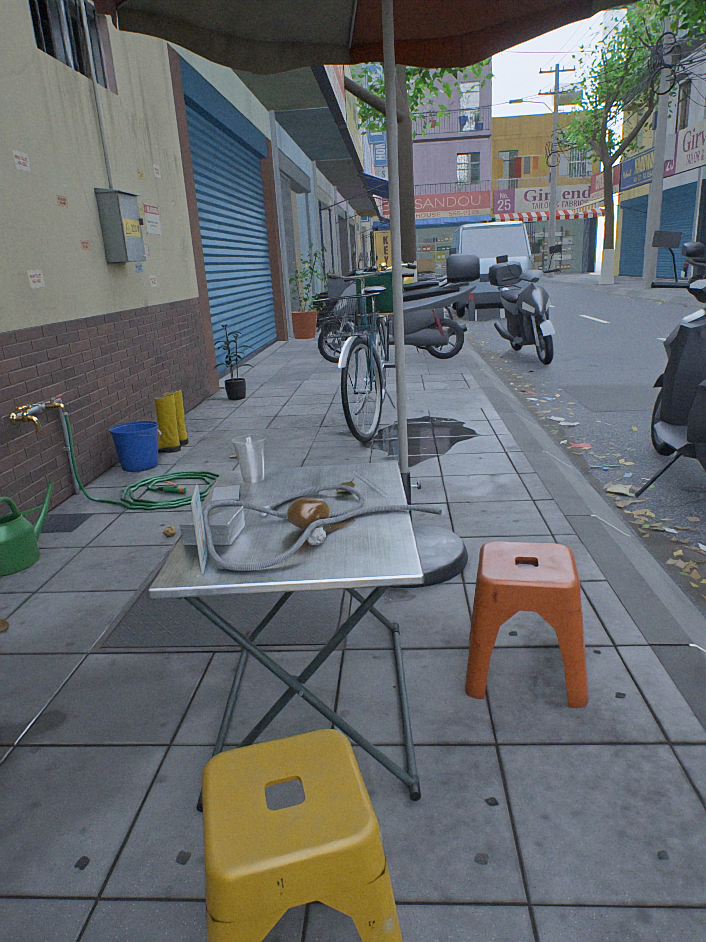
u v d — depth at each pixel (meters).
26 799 1.441
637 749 1.482
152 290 4.693
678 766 1.427
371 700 1.701
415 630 2.010
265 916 0.887
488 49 2.614
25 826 1.370
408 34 2.703
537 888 1.173
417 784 1.390
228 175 7.440
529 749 1.503
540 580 1.595
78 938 1.135
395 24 2.659
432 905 1.155
